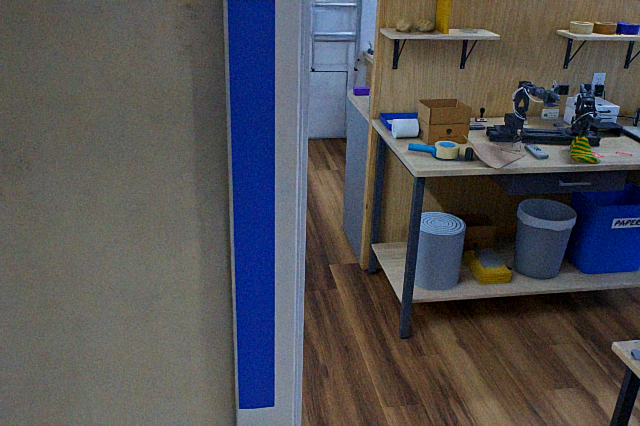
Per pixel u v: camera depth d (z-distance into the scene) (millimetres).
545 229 3130
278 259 583
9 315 577
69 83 501
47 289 572
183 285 595
